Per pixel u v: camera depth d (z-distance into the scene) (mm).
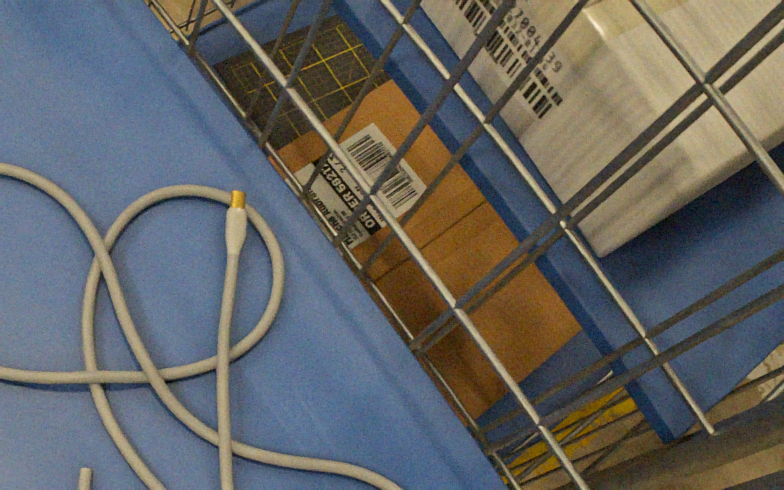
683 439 650
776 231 695
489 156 685
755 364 664
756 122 569
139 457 601
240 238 638
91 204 647
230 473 598
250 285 642
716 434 582
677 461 619
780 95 577
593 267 611
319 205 1130
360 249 1121
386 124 1167
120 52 679
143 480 597
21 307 625
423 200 737
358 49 1541
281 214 657
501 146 628
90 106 666
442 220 1140
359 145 1155
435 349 1097
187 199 654
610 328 659
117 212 647
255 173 663
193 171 660
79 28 681
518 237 685
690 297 672
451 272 1124
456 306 590
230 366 627
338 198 1134
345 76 1525
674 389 652
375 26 704
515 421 1405
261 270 645
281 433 618
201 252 645
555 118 641
